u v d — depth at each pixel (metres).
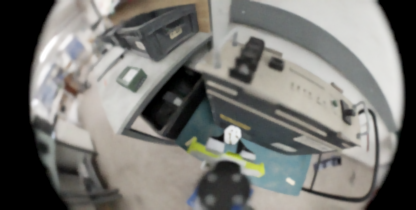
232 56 0.194
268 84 0.156
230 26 0.441
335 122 0.107
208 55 0.198
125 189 0.573
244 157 0.205
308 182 0.582
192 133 0.495
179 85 1.131
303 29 0.250
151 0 0.375
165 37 0.331
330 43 0.204
